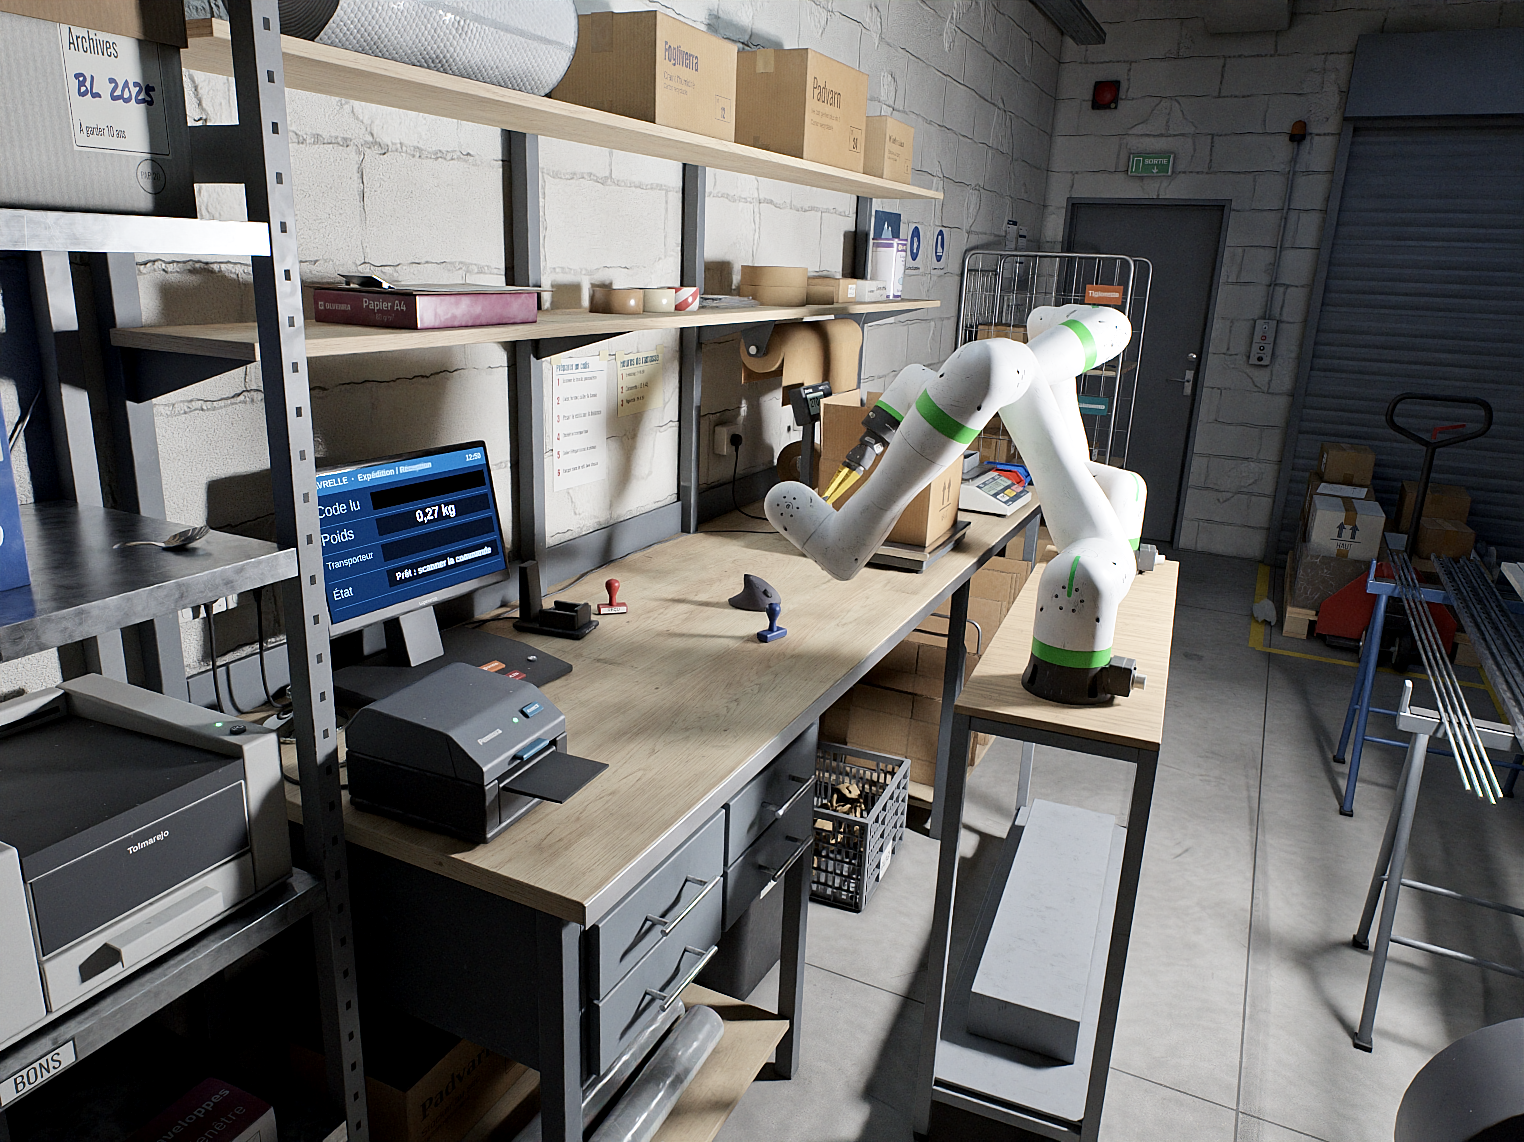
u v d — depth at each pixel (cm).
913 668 343.5
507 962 141.0
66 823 109.4
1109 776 357.5
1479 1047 159.0
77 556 116.2
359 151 177.2
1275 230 591.4
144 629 152.9
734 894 172.1
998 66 508.0
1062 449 195.1
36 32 96.9
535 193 211.4
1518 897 296.0
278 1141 141.8
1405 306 569.7
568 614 209.7
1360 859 312.3
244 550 120.8
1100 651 181.1
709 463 306.4
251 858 127.5
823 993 246.4
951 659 298.3
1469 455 571.1
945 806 185.7
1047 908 239.3
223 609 162.7
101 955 111.7
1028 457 197.8
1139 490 254.1
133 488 146.3
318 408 177.8
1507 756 384.5
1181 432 652.6
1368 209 567.7
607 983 138.1
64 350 135.4
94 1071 152.4
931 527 265.9
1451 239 554.7
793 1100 214.7
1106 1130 210.3
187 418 156.6
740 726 174.1
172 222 103.3
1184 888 294.1
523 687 148.7
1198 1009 245.9
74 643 146.7
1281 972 260.1
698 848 156.9
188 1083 150.9
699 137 215.6
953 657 297.8
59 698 136.9
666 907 150.3
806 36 319.5
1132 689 183.1
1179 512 649.2
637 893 141.7
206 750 126.4
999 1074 203.3
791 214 329.4
